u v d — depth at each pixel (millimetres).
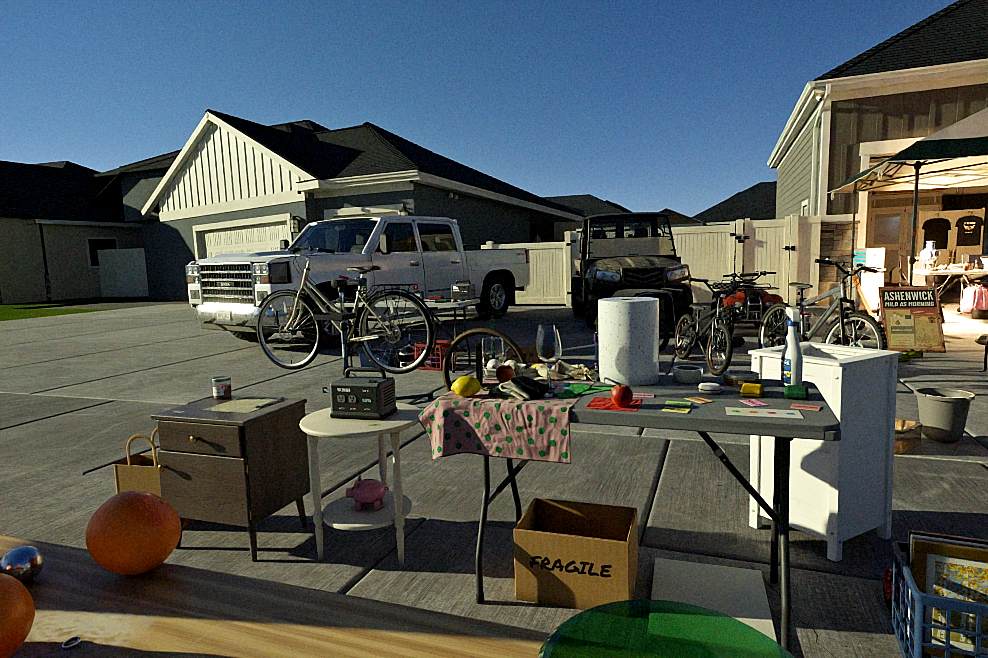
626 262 9638
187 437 2589
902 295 7085
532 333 9476
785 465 1900
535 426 1986
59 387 6479
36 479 3706
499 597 2256
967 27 11995
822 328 9004
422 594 2293
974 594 1828
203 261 8591
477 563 2201
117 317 14730
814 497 2506
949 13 12740
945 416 3764
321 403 5349
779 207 21341
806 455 2517
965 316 9843
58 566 793
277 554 2645
